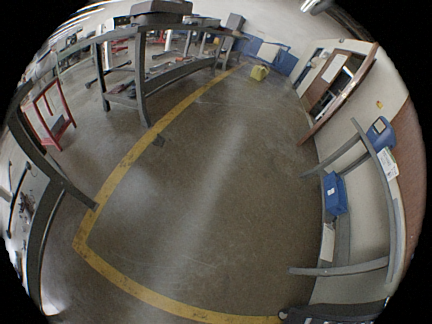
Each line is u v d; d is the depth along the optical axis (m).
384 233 0.303
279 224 0.936
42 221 0.251
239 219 0.880
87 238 0.552
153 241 0.687
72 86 1.107
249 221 0.891
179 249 0.706
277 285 0.708
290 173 1.220
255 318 0.559
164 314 0.484
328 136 1.449
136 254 0.623
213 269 0.695
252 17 2.642
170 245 0.703
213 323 0.510
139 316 0.428
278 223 0.938
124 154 0.872
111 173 0.784
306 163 1.395
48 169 0.266
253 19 2.732
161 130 1.052
